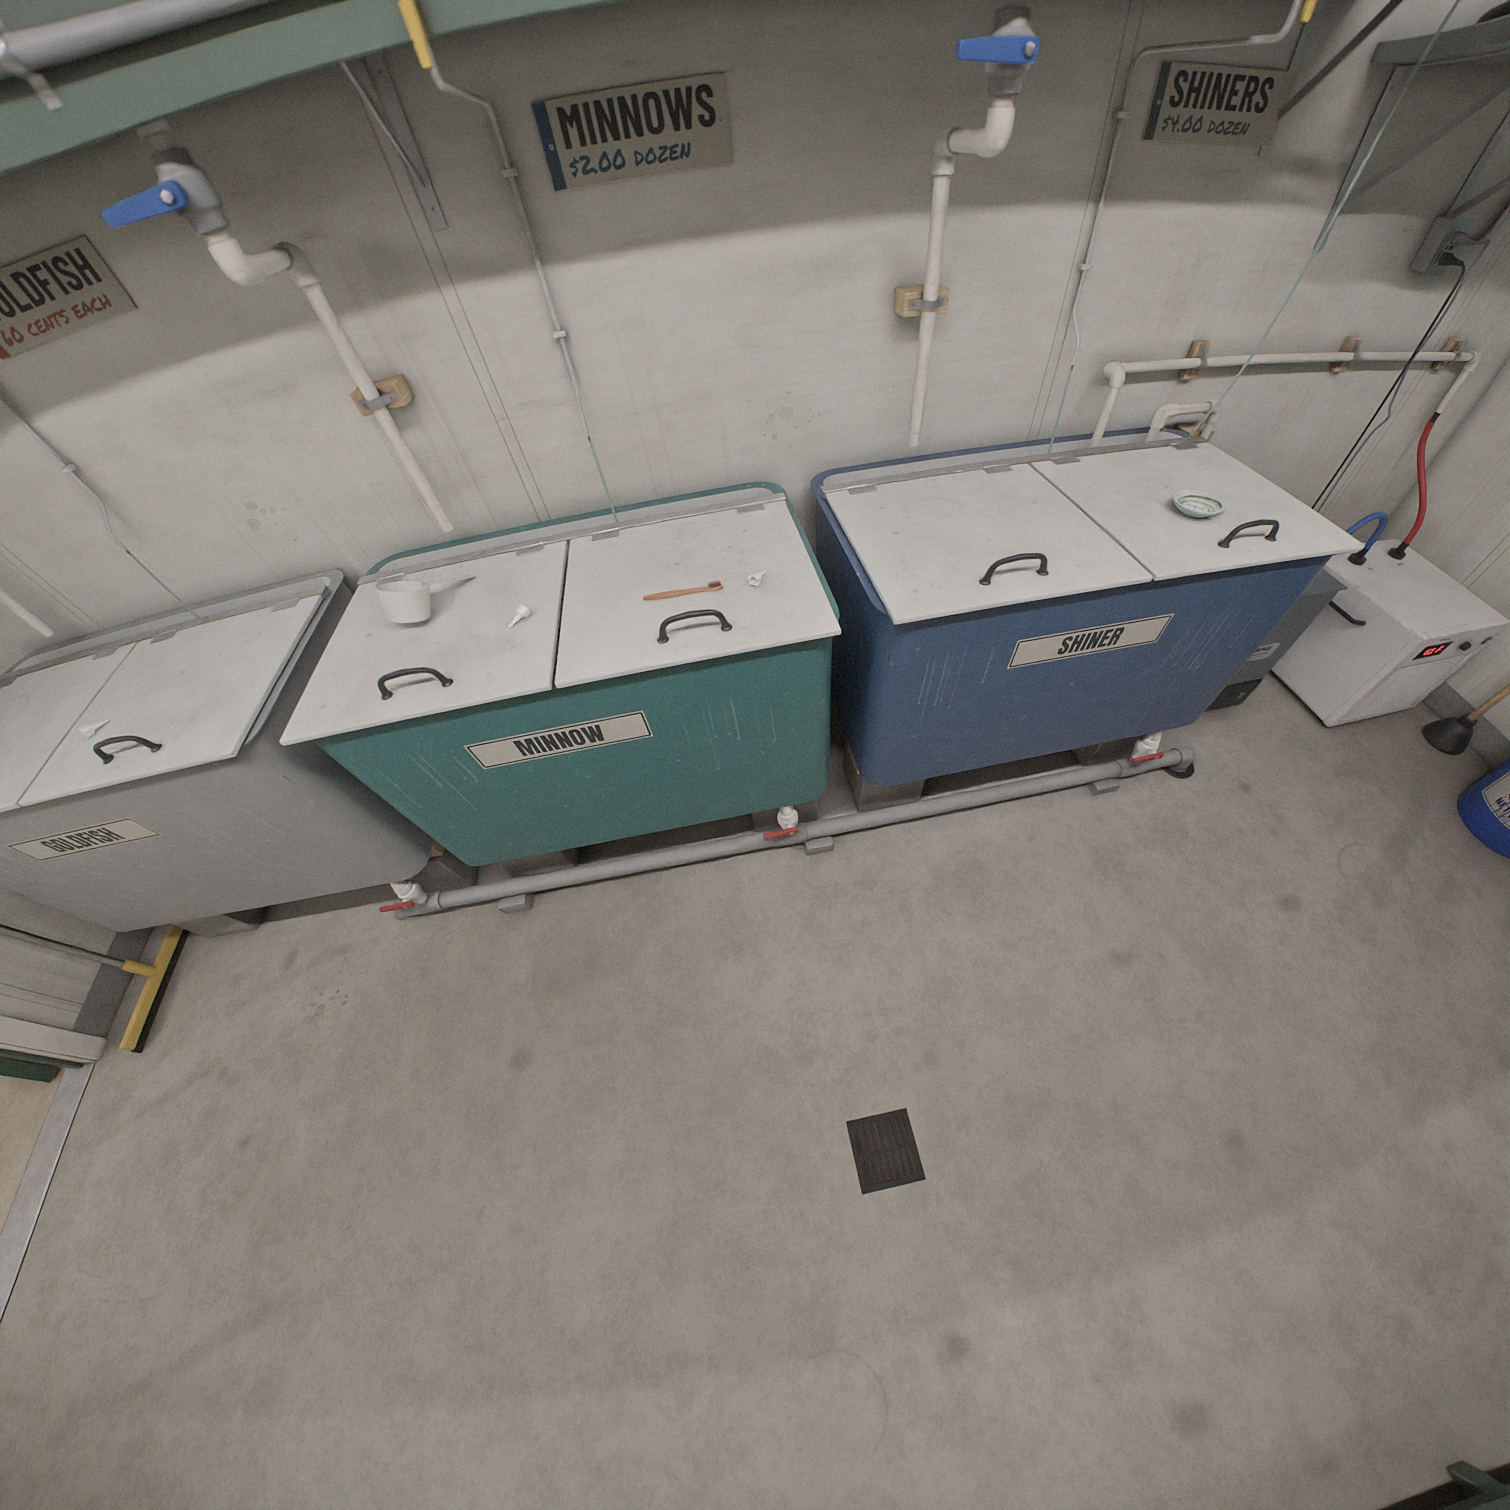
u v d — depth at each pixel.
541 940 1.424
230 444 0.938
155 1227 1.059
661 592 0.939
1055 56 0.689
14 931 1.107
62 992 1.262
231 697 0.906
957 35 0.664
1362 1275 0.830
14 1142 1.176
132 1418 0.843
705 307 0.923
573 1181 1.087
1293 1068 1.060
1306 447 1.330
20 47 0.367
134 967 1.348
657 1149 1.112
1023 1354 0.852
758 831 1.539
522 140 0.700
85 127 0.422
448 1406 0.868
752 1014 1.263
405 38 0.438
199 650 1.017
